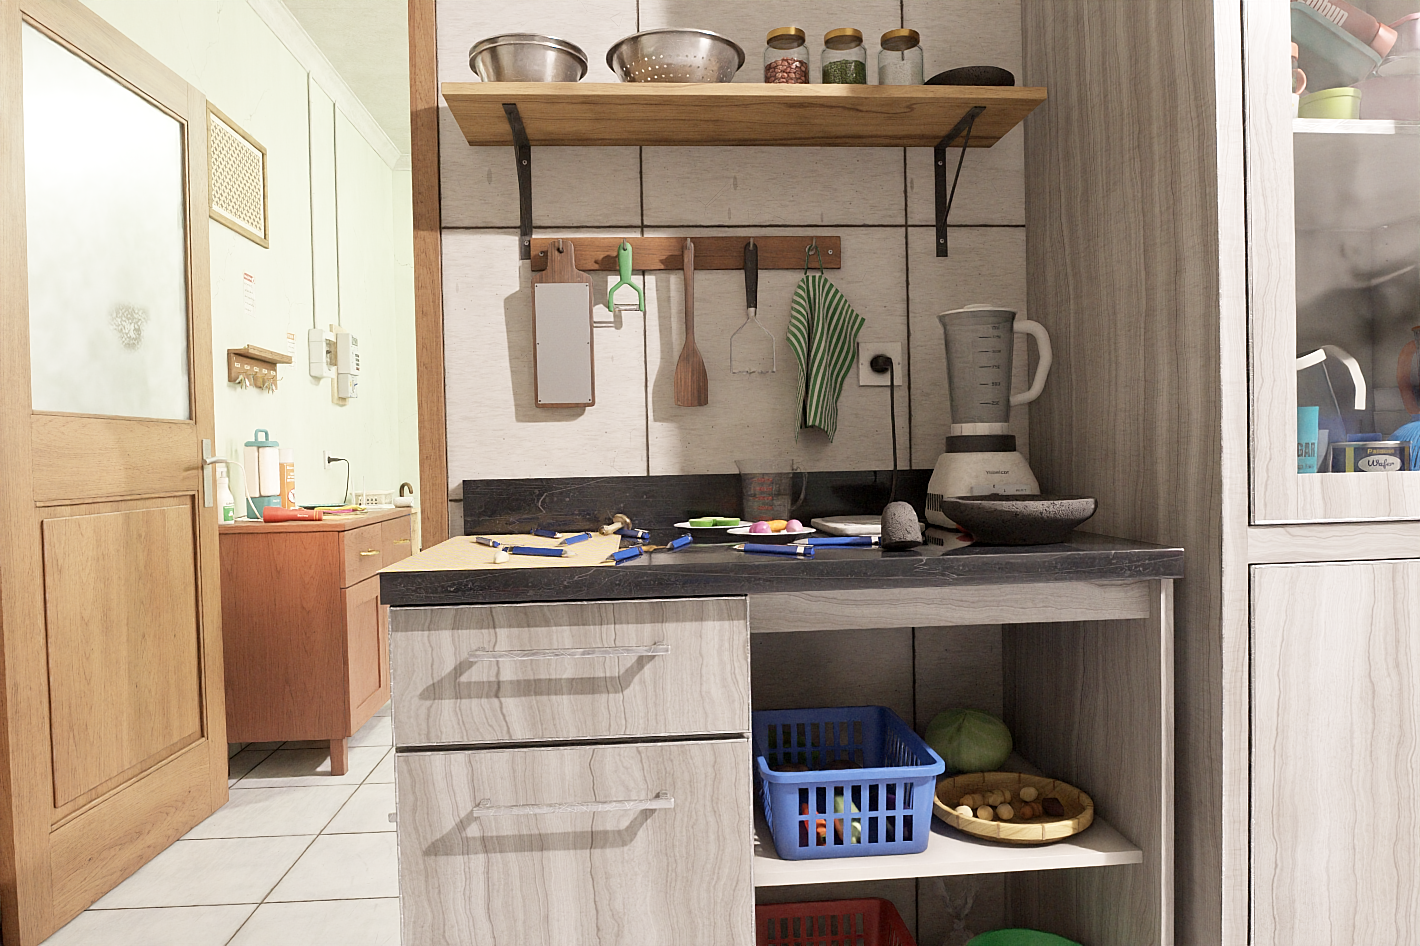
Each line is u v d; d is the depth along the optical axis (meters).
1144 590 1.316
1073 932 1.571
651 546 1.454
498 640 1.222
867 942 1.746
